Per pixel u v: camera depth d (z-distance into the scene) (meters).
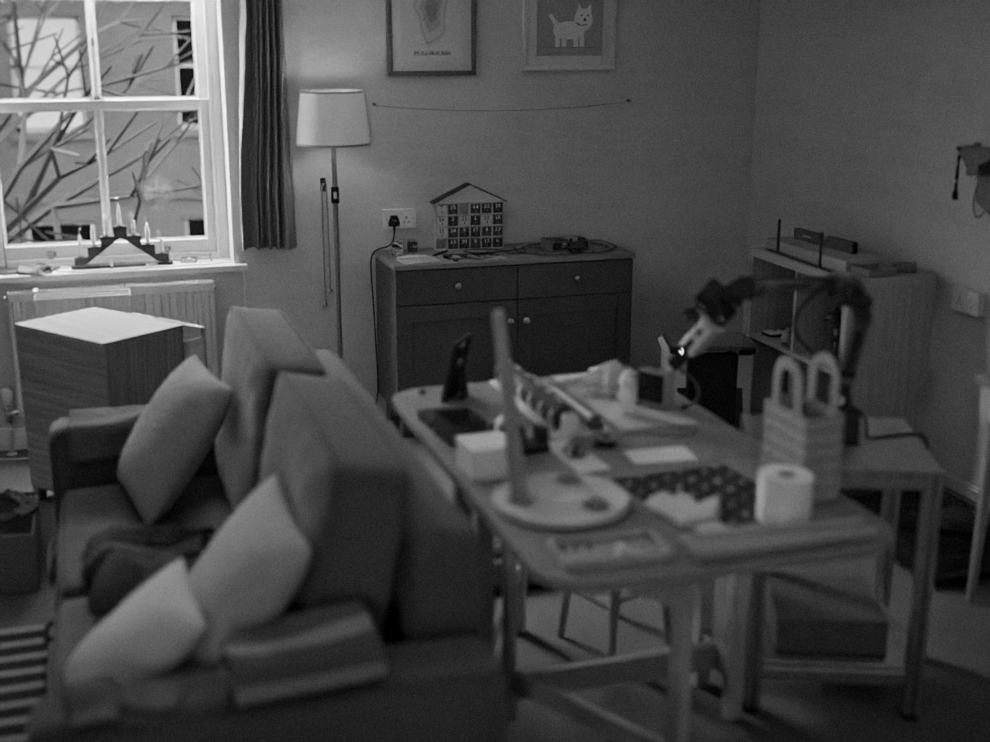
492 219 5.677
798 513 2.635
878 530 2.632
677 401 3.530
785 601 3.416
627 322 5.678
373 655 2.269
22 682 3.483
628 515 2.709
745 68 5.977
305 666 2.222
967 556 4.106
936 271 4.825
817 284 3.224
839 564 4.259
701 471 2.975
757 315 5.392
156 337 4.549
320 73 5.393
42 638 3.730
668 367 5.157
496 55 5.602
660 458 3.061
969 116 4.575
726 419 5.142
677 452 3.104
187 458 3.409
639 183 5.965
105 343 4.369
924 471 3.114
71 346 4.472
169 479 3.402
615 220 5.977
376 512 2.402
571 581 2.388
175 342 4.625
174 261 5.538
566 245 5.561
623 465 3.015
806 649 3.342
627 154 5.909
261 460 3.061
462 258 5.449
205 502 3.631
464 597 2.492
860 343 3.231
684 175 6.024
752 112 6.047
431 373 5.467
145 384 4.542
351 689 2.294
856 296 3.187
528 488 2.797
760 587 3.239
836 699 3.406
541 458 3.062
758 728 3.265
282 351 3.234
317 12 5.325
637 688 3.460
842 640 3.326
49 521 4.614
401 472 2.423
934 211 4.808
